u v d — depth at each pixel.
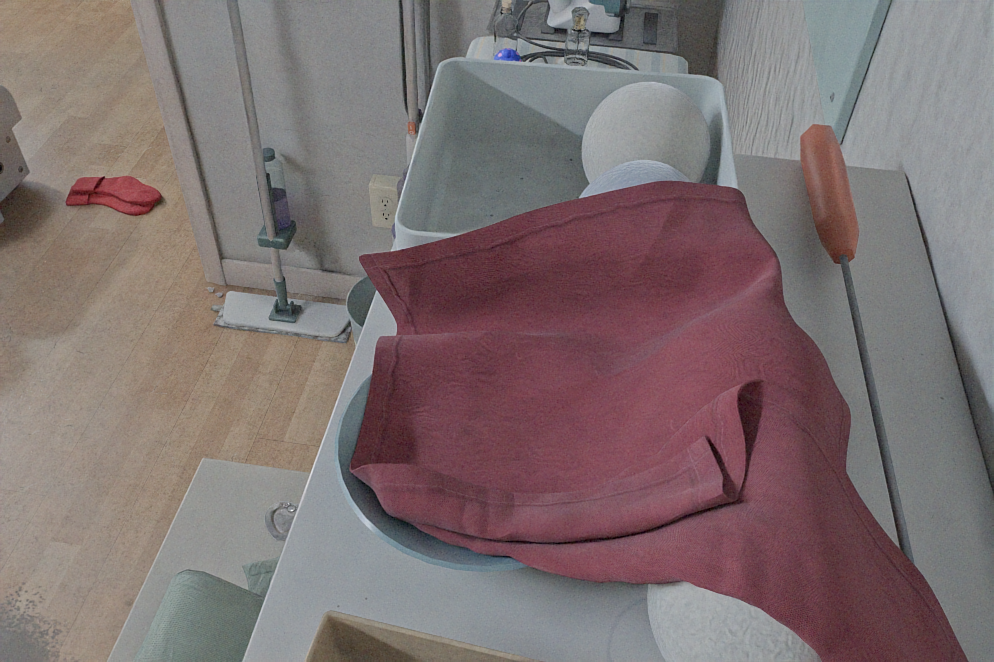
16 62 3.208
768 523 0.300
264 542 0.851
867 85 0.682
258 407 2.149
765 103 1.108
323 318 2.336
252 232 2.308
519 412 0.407
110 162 2.810
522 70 0.530
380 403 0.399
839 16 0.749
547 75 0.531
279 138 2.088
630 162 0.446
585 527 0.331
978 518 0.391
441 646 0.319
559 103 0.544
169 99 2.040
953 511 0.394
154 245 2.544
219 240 2.345
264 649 0.341
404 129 2.021
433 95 0.501
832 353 0.458
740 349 0.358
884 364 0.454
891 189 0.557
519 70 0.531
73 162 2.805
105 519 1.924
